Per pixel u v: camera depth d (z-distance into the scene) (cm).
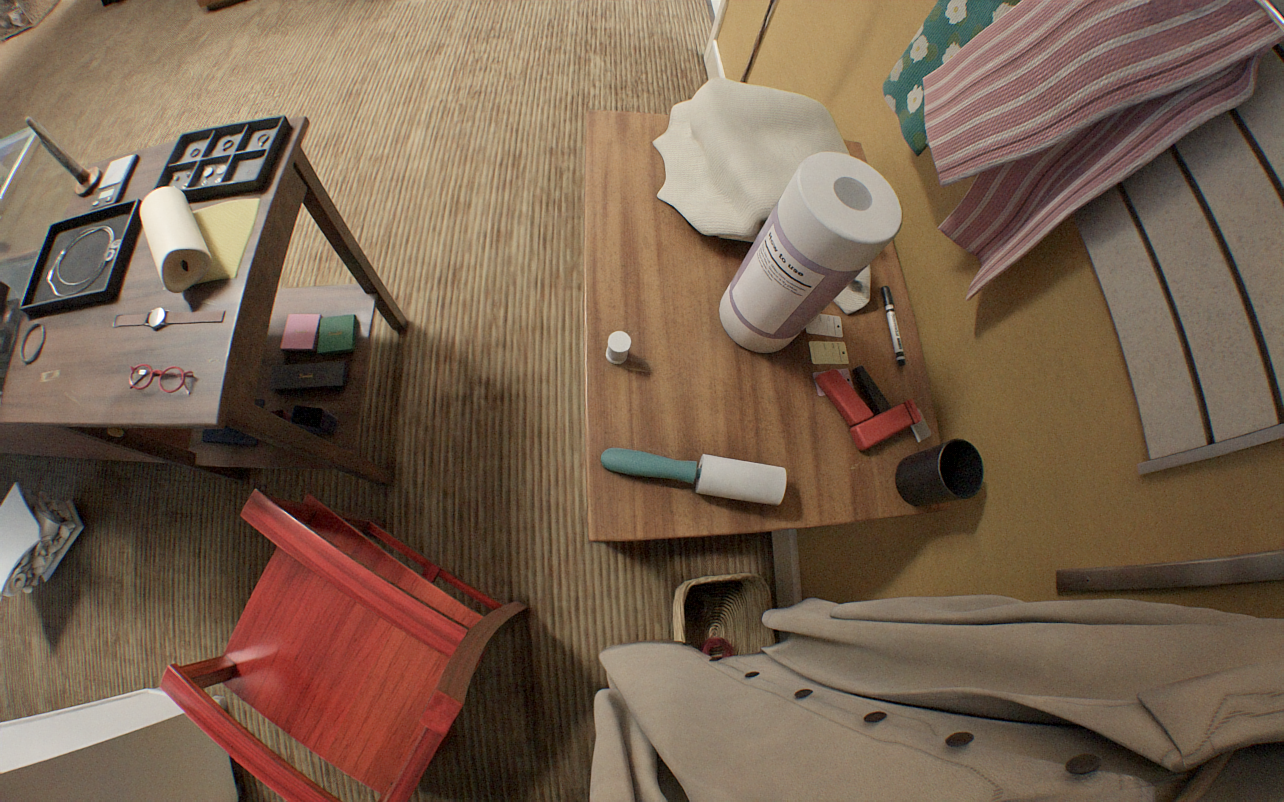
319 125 157.9
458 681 48.8
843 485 65.2
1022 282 55.6
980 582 62.6
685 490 61.7
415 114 165.1
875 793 23.6
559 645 123.0
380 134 160.2
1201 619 23.9
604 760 31.7
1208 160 26.9
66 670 85.3
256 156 62.9
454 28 183.3
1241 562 25.6
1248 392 26.0
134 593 101.1
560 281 153.2
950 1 46.6
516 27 188.0
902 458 67.8
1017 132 41.6
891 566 85.4
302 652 77.7
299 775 57.3
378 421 131.9
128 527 106.3
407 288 144.6
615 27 196.4
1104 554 42.6
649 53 193.2
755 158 68.6
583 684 120.9
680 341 67.4
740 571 136.3
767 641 120.4
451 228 152.9
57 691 81.5
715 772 30.3
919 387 71.8
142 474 112.0
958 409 69.4
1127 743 15.6
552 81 179.4
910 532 80.5
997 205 52.7
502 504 131.5
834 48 95.3
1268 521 24.1
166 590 104.4
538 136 169.3
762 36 87.0
